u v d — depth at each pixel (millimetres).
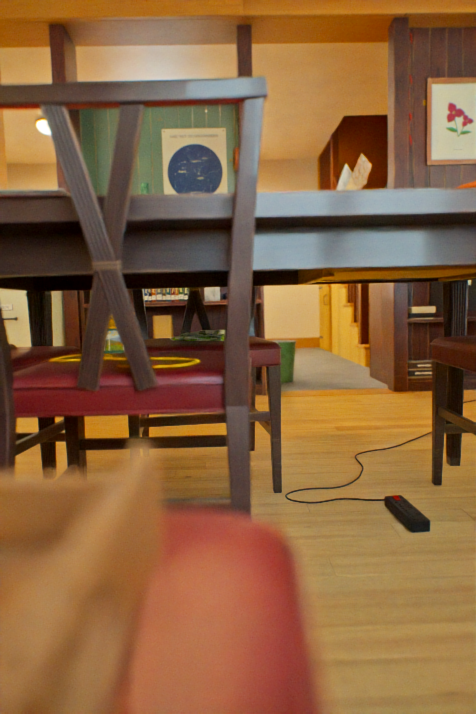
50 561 205
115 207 777
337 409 2796
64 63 3081
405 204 862
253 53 3869
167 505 846
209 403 870
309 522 1351
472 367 1287
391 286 3256
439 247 977
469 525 1308
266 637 168
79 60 3908
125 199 774
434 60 3218
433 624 910
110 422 2617
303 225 954
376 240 973
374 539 1244
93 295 812
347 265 976
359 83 4443
